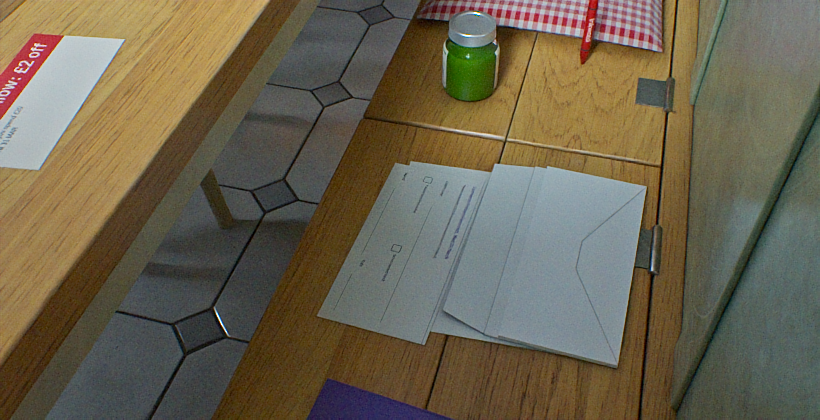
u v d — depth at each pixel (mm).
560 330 675
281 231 1395
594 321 681
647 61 948
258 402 639
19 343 340
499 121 876
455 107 895
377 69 1720
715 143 698
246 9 514
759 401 409
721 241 556
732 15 745
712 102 761
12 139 428
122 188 401
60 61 477
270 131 1583
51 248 374
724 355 506
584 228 756
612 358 656
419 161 834
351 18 1860
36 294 355
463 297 703
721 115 696
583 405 632
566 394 639
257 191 1466
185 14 512
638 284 715
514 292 704
